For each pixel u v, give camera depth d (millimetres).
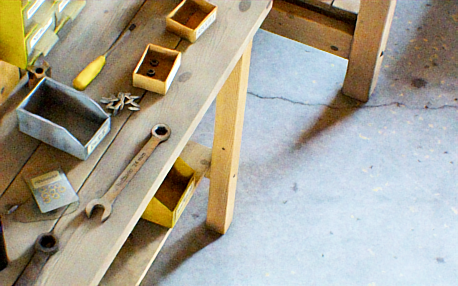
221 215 3347
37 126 2404
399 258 3407
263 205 3494
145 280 3297
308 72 3855
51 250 2247
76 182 2374
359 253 3409
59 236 2287
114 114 2495
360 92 3757
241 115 3052
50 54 2594
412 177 3604
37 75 2492
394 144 3684
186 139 2499
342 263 3382
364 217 3493
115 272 2952
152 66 2586
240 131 3111
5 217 2307
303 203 3510
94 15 2682
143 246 3009
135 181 2386
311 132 3691
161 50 2584
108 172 2396
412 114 3770
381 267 3383
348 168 3608
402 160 3644
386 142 3686
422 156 3660
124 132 2467
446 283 3364
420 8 4089
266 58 3882
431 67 3910
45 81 2454
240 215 3465
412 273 3377
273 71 3847
